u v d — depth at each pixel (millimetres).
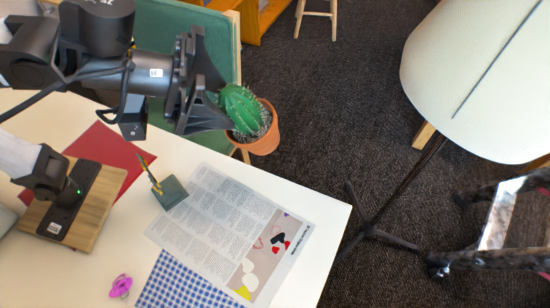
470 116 473
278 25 2239
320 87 1870
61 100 800
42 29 288
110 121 372
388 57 2057
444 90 492
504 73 404
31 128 743
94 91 1561
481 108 453
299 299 531
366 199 1456
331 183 1503
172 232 597
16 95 814
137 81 332
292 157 1584
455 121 504
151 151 705
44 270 542
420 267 1268
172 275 550
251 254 577
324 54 2051
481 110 454
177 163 688
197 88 319
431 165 1566
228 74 873
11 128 742
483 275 1238
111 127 745
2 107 786
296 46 2095
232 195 646
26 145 463
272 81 1892
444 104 503
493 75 416
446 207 1430
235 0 1613
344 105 1790
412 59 545
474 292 1199
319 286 545
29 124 751
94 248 572
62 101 798
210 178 667
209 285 542
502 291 1197
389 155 1599
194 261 566
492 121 451
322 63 1997
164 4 791
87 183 627
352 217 1404
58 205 577
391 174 1534
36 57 272
